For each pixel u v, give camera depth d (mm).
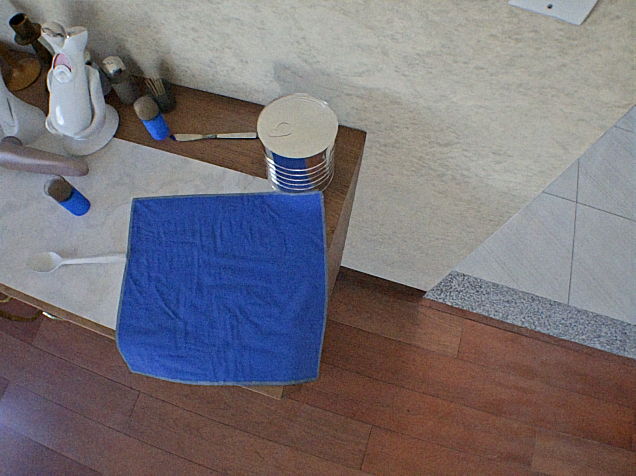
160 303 529
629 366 1282
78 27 500
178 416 1229
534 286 1383
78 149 600
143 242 560
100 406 1234
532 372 1279
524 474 1168
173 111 644
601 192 1517
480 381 1271
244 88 624
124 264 549
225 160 611
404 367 1287
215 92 657
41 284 538
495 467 1177
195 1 485
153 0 501
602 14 341
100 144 610
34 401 1233
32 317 697
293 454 1194
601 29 355
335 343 1313
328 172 557
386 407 1244
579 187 1524
